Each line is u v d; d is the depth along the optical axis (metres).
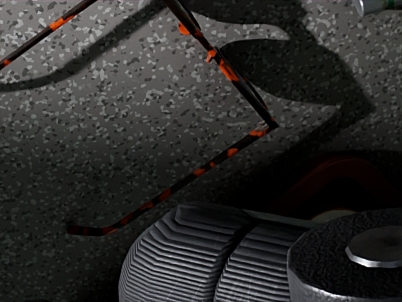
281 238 0.111
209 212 0.122
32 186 0.578
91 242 0.612
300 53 0.560
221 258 0.113
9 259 0.607
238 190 0.610
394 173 0.628
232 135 0.585
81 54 0.533
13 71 0.531
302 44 0.557
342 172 0.576
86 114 0.556
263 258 0.109
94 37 0.528
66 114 0.553
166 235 0.119
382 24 0.560
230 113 0.575
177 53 0.544
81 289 0.633
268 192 0.613
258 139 0.590
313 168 0.594
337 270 0.101
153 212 0.607
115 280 0.634
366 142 0.608
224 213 0.121
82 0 0.491
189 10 0.524
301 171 0.601
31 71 0.533
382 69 0.578
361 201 0.631
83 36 0.527
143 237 0.122
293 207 0.585
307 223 0.115
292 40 0.554
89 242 0.611
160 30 0.534
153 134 0.573
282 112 0.582
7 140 0.556
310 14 0.546
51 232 0.601
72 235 0.605
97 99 0.552
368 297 0.095
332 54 0.565
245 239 0.113
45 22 0.518
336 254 0.104
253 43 0.550
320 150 0.605
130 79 0.548
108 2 0.518
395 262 0.099
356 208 0.634
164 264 0.117
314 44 0.558
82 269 0.623
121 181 0.588
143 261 0.119
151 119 0.567
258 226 0.115
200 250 0.115
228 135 0.584
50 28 0.492
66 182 0.581
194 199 0.608
